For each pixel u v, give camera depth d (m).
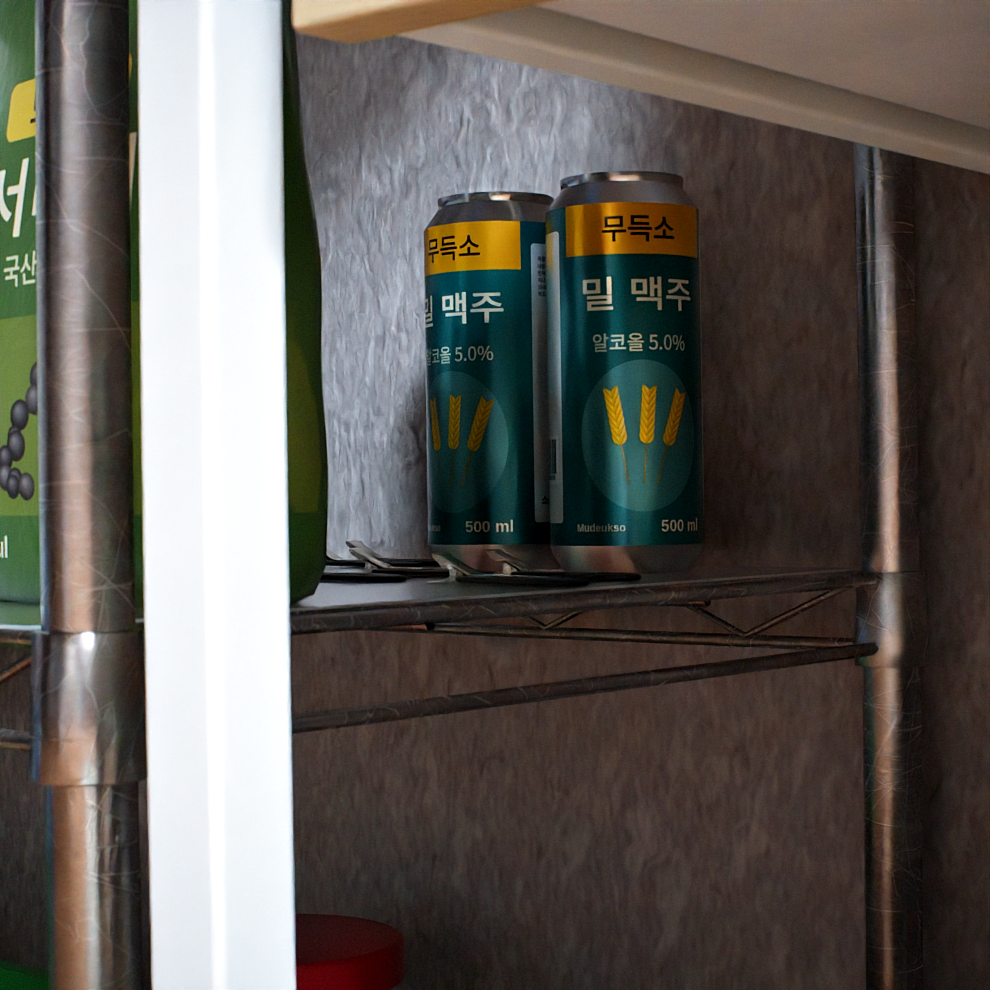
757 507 0.954
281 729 0.469
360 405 1.120
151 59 0.467
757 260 0.953
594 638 0.972
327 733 1.138
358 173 1.120
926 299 0.896
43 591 0.546
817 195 0.931
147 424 0.468
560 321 0.867
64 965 0.540
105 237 0.542
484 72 1.061
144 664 0.551
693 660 0.978
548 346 0.880
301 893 1.153
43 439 0.544
